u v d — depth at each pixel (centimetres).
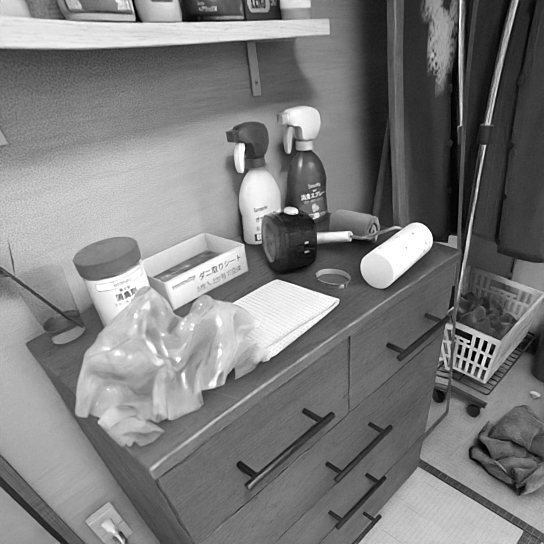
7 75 45.4
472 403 152.6
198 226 75.2
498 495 125.8
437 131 78.5
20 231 53.2
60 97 49.4
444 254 73.1
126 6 42.9
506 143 89.7
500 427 133.9
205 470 50.5
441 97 74.9
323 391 62.7
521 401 152.7
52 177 52.9
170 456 43.7
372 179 105.3
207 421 46.5
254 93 68.0
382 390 78.8
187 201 70.6
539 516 120.1
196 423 46.4
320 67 75.4
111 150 56.6
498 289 158.2
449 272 76.1
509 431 131.2
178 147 63.9
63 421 73.6
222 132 68.1
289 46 68.6
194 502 51.8
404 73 65.0
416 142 75.2
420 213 86.3
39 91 47.8
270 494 65.7
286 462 64.6
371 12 77.8
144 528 105.9
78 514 86.5
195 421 46.6
